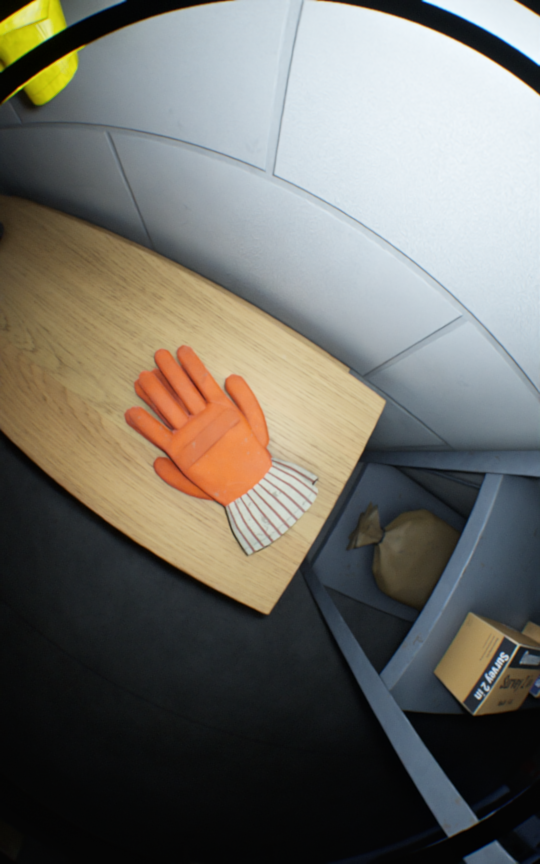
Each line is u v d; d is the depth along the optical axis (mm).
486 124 54
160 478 281
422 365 260
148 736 626
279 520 260
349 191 134
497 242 105
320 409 311
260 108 99
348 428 315
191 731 654
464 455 352
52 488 652
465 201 97
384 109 75
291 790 678
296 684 721
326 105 85
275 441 302
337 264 205
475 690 179
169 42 56
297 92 83
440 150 80
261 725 692
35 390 262
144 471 279
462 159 78
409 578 559
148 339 287
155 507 279
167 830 545
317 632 741
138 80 85
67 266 273
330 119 93
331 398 314
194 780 627
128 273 286
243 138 125
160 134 136
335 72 64
